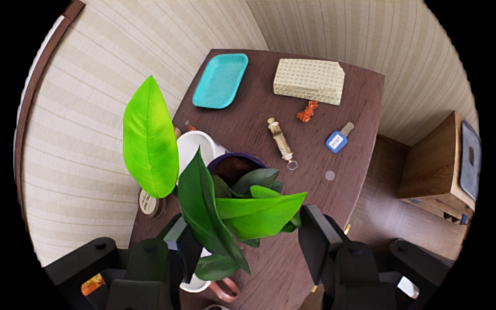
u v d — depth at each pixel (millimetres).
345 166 241
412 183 625
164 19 276
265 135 300
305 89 268
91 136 245
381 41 347
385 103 596
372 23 310
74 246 229
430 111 436
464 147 265
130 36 237
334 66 250
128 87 281
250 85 336
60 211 201
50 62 117
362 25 338
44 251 134
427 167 508
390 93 524
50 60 115
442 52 190
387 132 788
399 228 732
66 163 208
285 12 428
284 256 243
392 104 572
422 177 535
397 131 719
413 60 319
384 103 600
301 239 85
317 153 261
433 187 415
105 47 206
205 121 356
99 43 192
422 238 637
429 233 619
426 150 549
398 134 737
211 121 350
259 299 236
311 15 399
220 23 403
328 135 261
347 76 267
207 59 406
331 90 246
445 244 508
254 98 325
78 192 240
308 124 277
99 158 271
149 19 250
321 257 56
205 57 414
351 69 266
